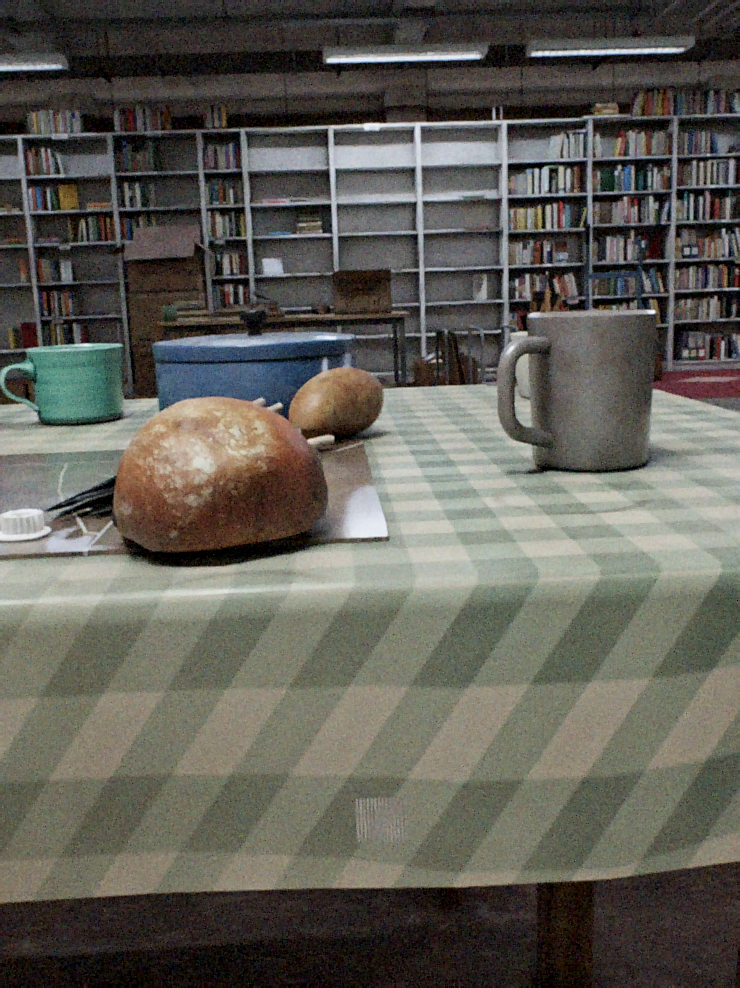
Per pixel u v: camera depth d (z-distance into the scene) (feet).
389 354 31.543
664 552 1.370
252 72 29.178
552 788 1.320
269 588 1.282
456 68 30.958
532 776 1.317
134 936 4.451
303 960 4.247
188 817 1.323
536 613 1.290
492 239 31.010
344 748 1.307
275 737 1.303
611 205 30.266
